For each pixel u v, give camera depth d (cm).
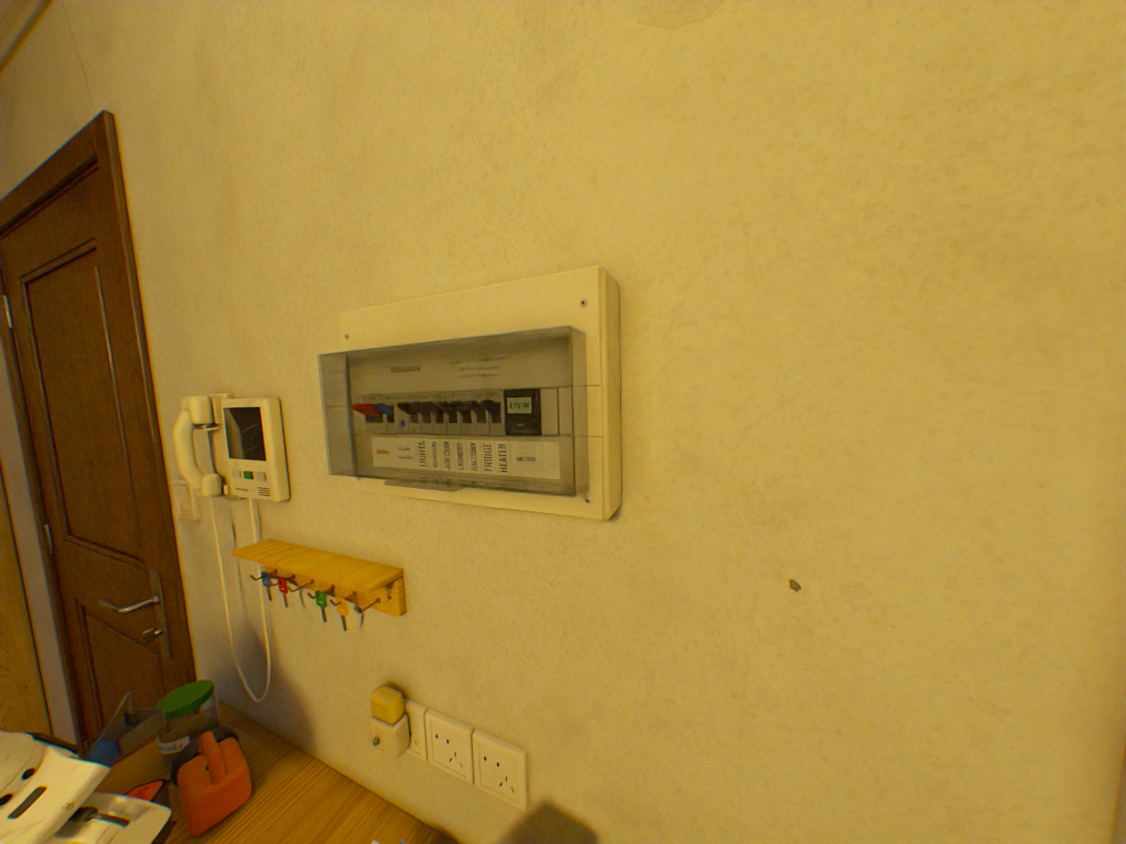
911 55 24.3
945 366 25.3
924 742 28.1
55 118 79.8
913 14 24.1
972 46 23.2
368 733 57.2
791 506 30.0
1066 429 23.3
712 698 34.4
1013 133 22.8
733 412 31.0
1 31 82.7
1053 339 23.1
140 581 88.4
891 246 25.8
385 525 50.4
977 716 26.6
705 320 31.2
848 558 28.8
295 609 61.8
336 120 46.1
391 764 55.6
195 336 65.6
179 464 58.9
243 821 54.5
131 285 71.2
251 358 59.2
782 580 30.9
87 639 112.3
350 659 57.0
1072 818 25.1
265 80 50.7
